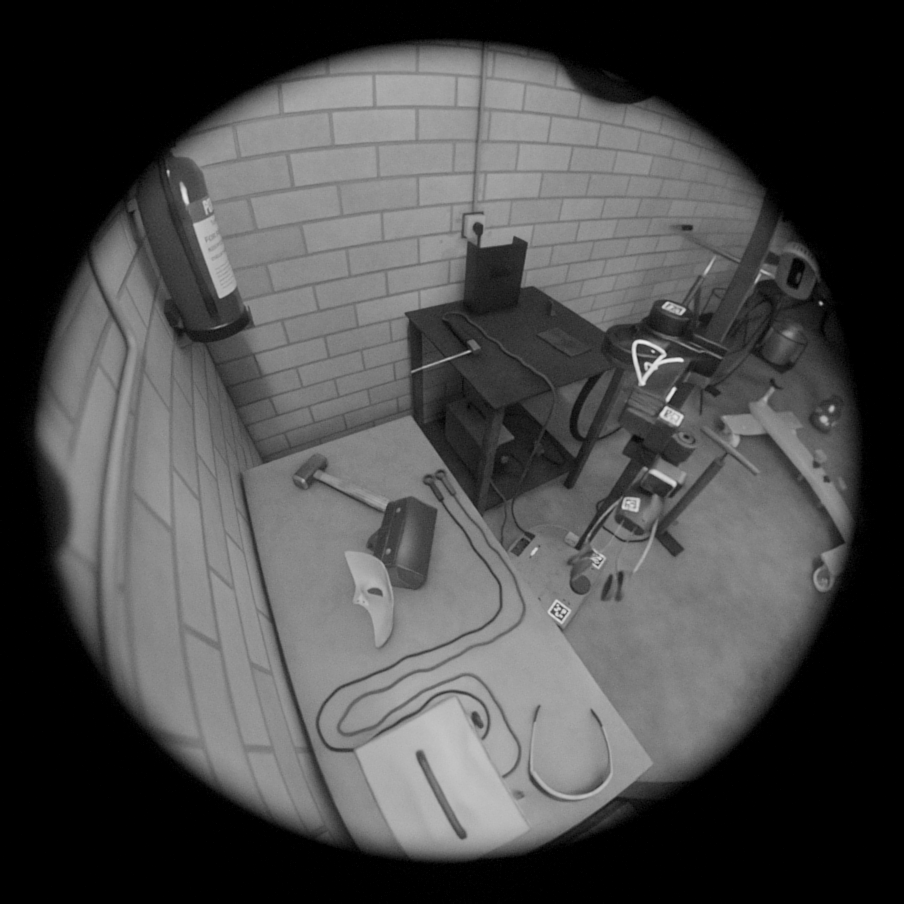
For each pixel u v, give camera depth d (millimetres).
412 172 1052
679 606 1339
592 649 1235
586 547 501
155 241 603
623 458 1863
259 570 791
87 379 329
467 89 935
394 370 1566
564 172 1282
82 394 311
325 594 742
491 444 1099
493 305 1312
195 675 338
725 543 1530
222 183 835
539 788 504
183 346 774
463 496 922
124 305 490
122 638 247
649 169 1438
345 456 1000
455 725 491
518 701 620
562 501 1669
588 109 1128
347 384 1496
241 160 819
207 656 384
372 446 1029
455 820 381
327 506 889
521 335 1221
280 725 499
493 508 1630
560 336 1215
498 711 608
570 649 683
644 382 607
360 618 713
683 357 673
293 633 685
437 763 457
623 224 1604
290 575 766
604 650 1232
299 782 447
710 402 2222
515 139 1113
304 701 604
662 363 654
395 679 640
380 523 862
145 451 432
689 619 1303
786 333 1807
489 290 1257
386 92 857
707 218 1851
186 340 783
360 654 666
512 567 798
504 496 1471
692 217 1788
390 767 451
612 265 1764
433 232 1226
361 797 508
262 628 637
